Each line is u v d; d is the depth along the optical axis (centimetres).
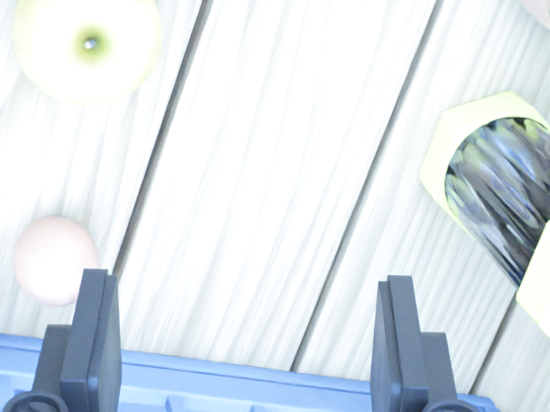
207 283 71.4
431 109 70.3
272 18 65.6
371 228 72.6
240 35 65.5
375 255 73.5
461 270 75.5
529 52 70.3
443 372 26.3
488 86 70.5
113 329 27.3
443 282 75.5
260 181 69.5
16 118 64.4
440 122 70.3
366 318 75.2
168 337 72.3
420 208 72.9
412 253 74.1
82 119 65.3
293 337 74.5
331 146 69.7
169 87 65.8
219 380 71.8
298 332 74.4
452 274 75.4
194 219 69.5
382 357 26.7
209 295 71.8
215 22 64.9
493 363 79.2
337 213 71.6
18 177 65.8
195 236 69.9
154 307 71.2
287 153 69.2
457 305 76.5
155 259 69.9
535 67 70.8
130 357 71.1
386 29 67.5
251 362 74.5
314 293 73.5
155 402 69.2
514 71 70.6
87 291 26.9
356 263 73.4
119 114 65.7
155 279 70.5
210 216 69.6
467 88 70.3
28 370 66.7
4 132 64.6
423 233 73.7
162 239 69.5
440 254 74.6
